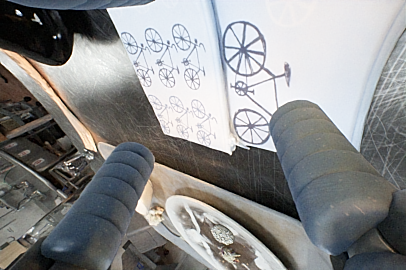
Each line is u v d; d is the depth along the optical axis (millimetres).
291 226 244
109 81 291
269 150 196
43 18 206
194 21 143
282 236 269
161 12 156
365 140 142
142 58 194
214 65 156
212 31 142
